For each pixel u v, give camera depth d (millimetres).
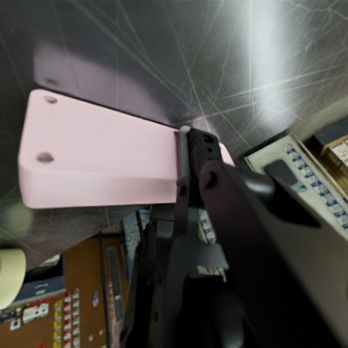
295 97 106
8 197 109
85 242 3253
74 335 2454
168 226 107
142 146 74
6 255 165
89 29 51
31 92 58
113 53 58
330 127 2362
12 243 174
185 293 50
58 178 51
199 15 56
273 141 2133
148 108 82
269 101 103
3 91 59
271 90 95
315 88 105
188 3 53
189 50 65
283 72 87
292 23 67
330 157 2516
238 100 94
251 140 136
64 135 56
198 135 81
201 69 73
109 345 1296
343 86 111
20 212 128
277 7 61
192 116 95
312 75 94
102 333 2752
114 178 60
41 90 60
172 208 114
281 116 120
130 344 62
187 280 55
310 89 104
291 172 1821
